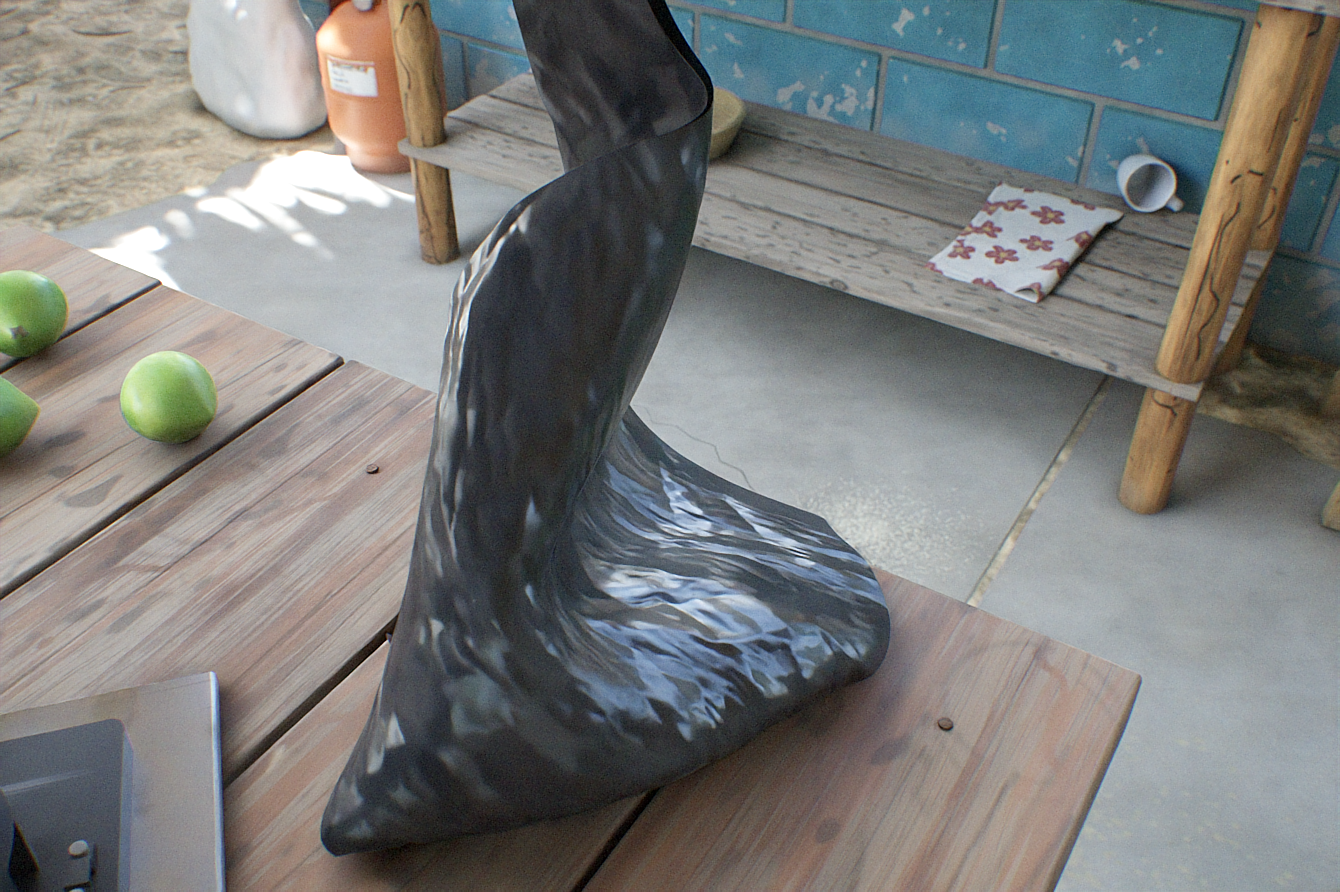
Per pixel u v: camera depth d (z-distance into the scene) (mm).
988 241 2074
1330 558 1859
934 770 497
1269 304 2242
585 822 477
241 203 2658
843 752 503
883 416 2113
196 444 649
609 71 477
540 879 458
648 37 453
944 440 2065
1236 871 1453
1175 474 1902
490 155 2304
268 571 579
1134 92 2170
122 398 626
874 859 466
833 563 568
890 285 1972
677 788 489
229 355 711
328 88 2681
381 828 443
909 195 2205
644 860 464
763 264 2050
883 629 532
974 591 1803
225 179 2741
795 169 2276
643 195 460
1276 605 1784
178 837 459
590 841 471
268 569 580
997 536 1888
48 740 473
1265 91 1522
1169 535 1894
